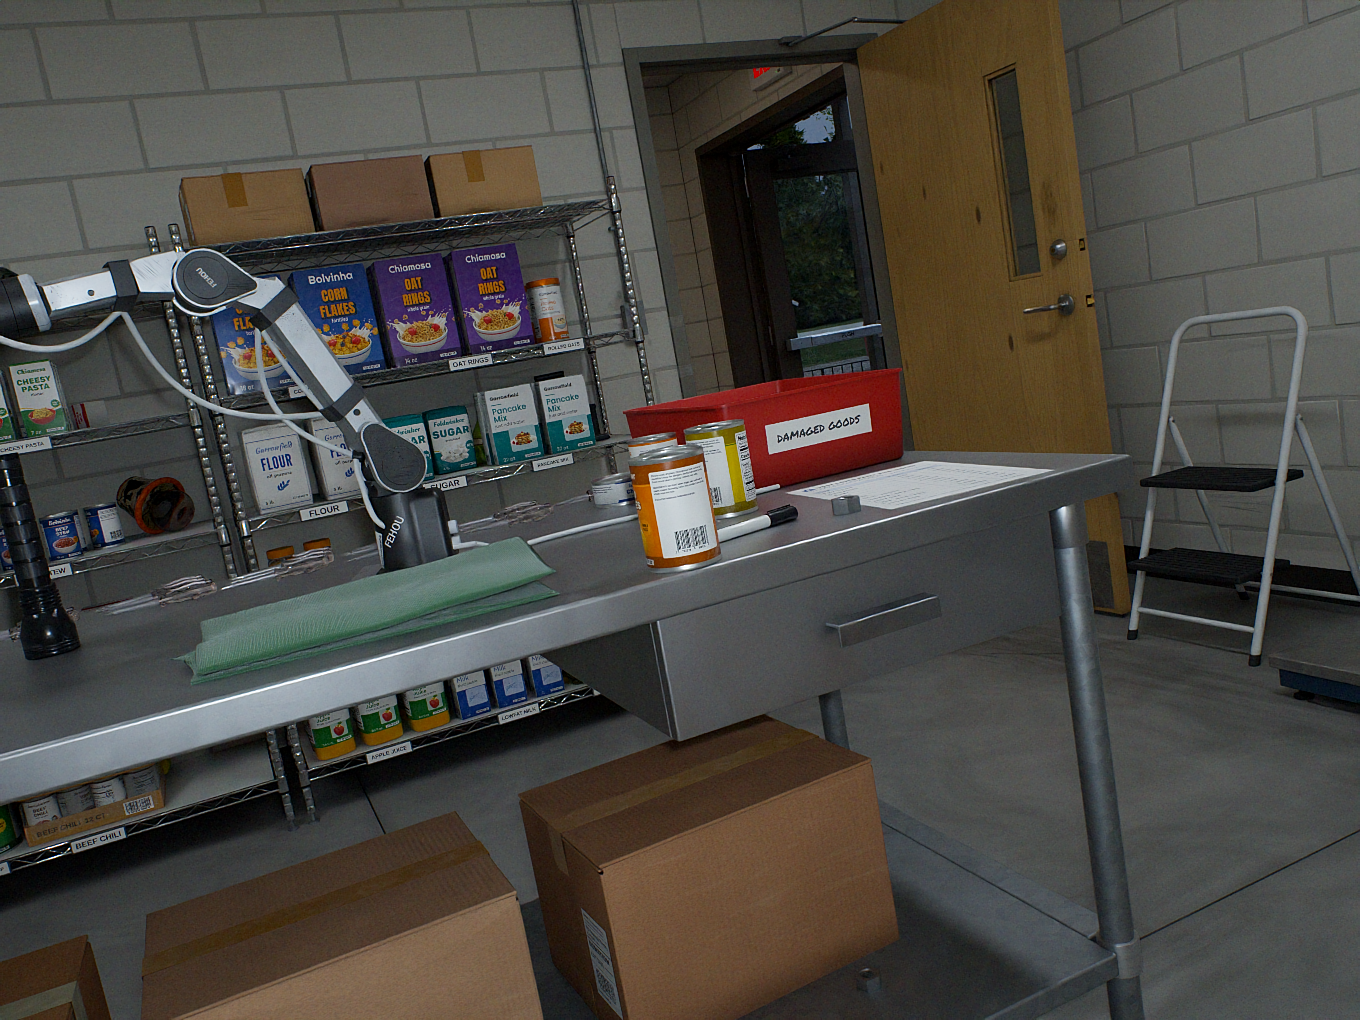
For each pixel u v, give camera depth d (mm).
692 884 1330
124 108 3064
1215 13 3188
